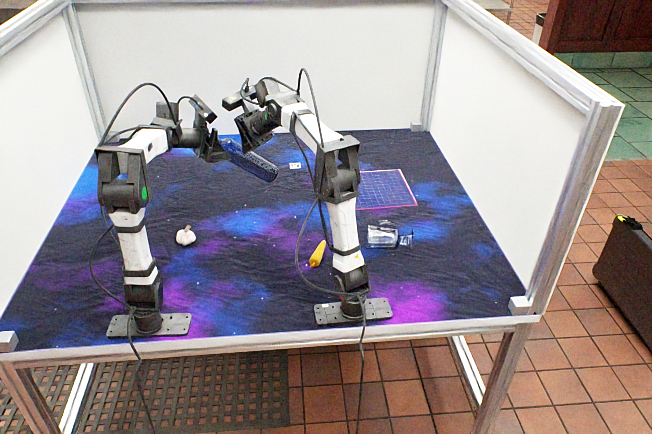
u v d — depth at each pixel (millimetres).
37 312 1306
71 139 1803
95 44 1886
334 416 1853
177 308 1324
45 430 1409
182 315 1290
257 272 1443
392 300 1358
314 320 1295
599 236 2765
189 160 1969
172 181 1840
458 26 1804
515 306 1298
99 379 1965
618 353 2107
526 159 1362
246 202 1734
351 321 1284
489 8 5917
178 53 1937
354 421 1838
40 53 1595
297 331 1265
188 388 1937
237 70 1999
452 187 1830
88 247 1525
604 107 975
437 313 1321
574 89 1063
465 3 1656
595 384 1980
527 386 1969
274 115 1243
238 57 1970
